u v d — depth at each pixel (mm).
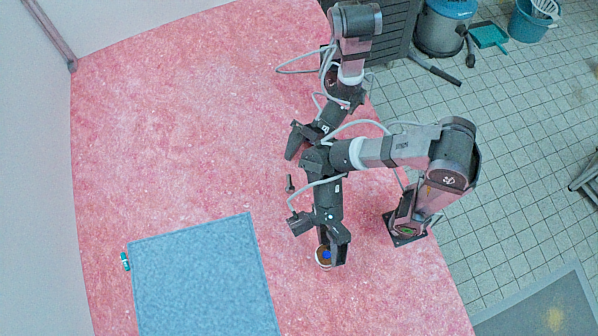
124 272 917
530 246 1807
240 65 1157
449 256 1812
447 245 1834
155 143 1061
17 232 679
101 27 1144
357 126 1060
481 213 1890
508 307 1691
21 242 683
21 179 751
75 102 1136
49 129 953
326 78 1069
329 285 896
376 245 930
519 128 2078
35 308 652
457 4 1887
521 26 2215
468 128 557
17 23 853
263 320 864
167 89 1134
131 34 1228
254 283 899
